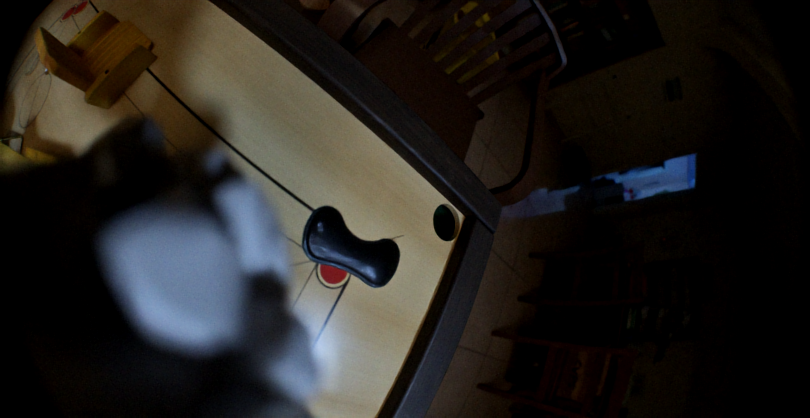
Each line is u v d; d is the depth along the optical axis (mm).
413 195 259
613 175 5657
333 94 216
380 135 241
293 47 182
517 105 2050
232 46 162
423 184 270
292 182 187
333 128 216
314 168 200
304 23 190
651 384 1319
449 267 267
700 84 942
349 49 1035
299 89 200
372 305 211
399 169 254
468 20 585
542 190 2038
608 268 1407
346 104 221
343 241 200
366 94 221
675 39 880
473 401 1151
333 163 212
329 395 167
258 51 178
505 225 1542
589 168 2775
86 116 68
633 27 1140
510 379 1347
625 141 2164
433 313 239
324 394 165
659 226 2457
